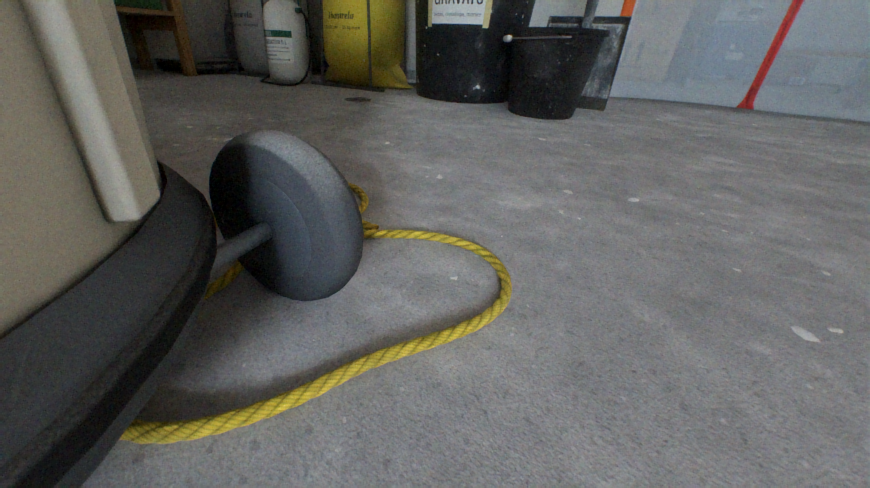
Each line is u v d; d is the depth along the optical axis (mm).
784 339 254
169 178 201
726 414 199
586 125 943
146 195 135
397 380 210
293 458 169
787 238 397
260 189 224
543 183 526
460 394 204
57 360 99
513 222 405
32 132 99
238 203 242
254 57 1649
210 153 591
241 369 213
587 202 467
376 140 712
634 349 240
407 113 994
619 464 173
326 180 206
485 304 275
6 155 92
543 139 775
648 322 264
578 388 210
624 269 327
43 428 92
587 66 927
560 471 169
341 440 178
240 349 226
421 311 265
